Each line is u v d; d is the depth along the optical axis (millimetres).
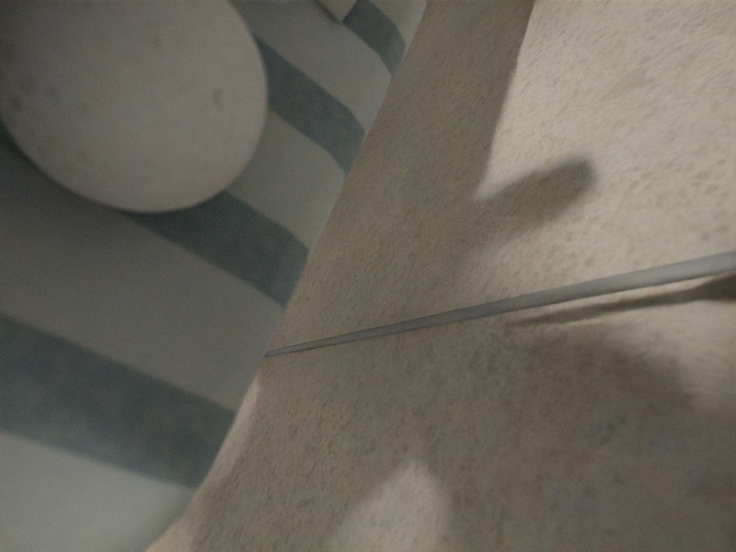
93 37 56
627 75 238
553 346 185
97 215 88
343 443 279
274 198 110
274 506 309
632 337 159
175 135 64
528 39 368
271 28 120
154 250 92
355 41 136
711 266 122
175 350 91
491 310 187
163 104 61
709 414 128
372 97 138
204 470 92
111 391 83
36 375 78
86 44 56
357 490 242
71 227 85
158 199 72
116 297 87
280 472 328
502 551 157
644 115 211
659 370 145
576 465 151
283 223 110
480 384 209
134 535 82
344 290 413
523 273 224
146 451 84
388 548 202
